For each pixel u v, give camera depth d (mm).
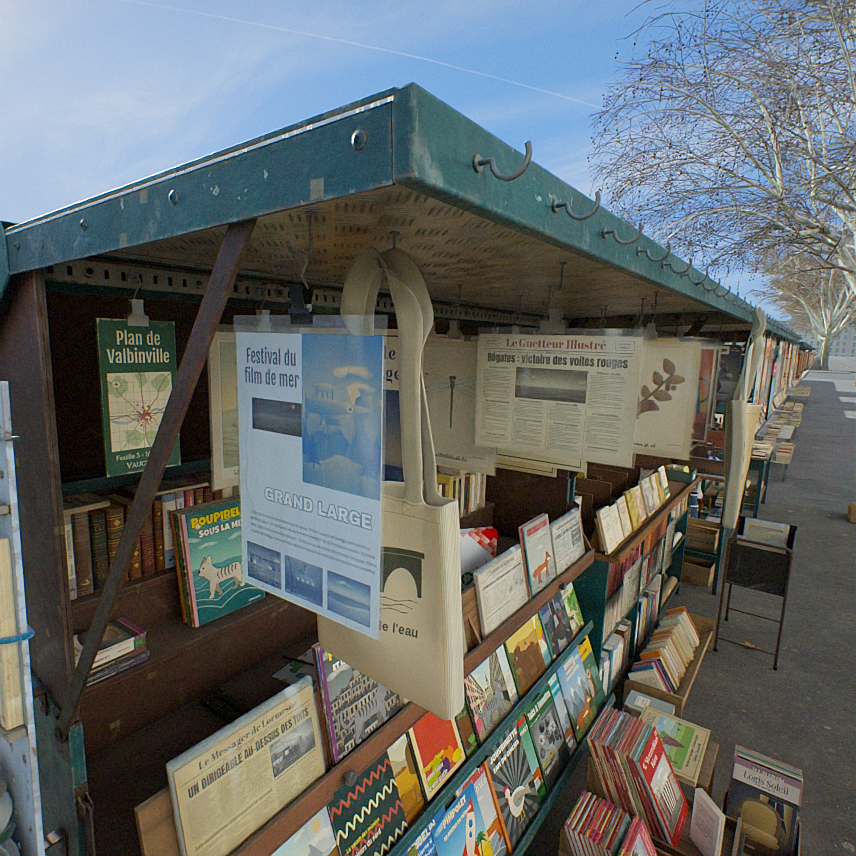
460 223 643
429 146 339
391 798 1366
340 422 579
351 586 598
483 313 1735
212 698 1396
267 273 1015
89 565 1288
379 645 719
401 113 329
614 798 1836
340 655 808
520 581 1834
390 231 682
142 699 1270
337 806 1245
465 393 1209
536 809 1798
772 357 2518
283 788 1023
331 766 1129
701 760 2045
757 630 3642
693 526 4568
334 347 571
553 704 2047
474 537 2032
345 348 562
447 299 1510
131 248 780
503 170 415
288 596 664
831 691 3010
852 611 3951
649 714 2289
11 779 538
